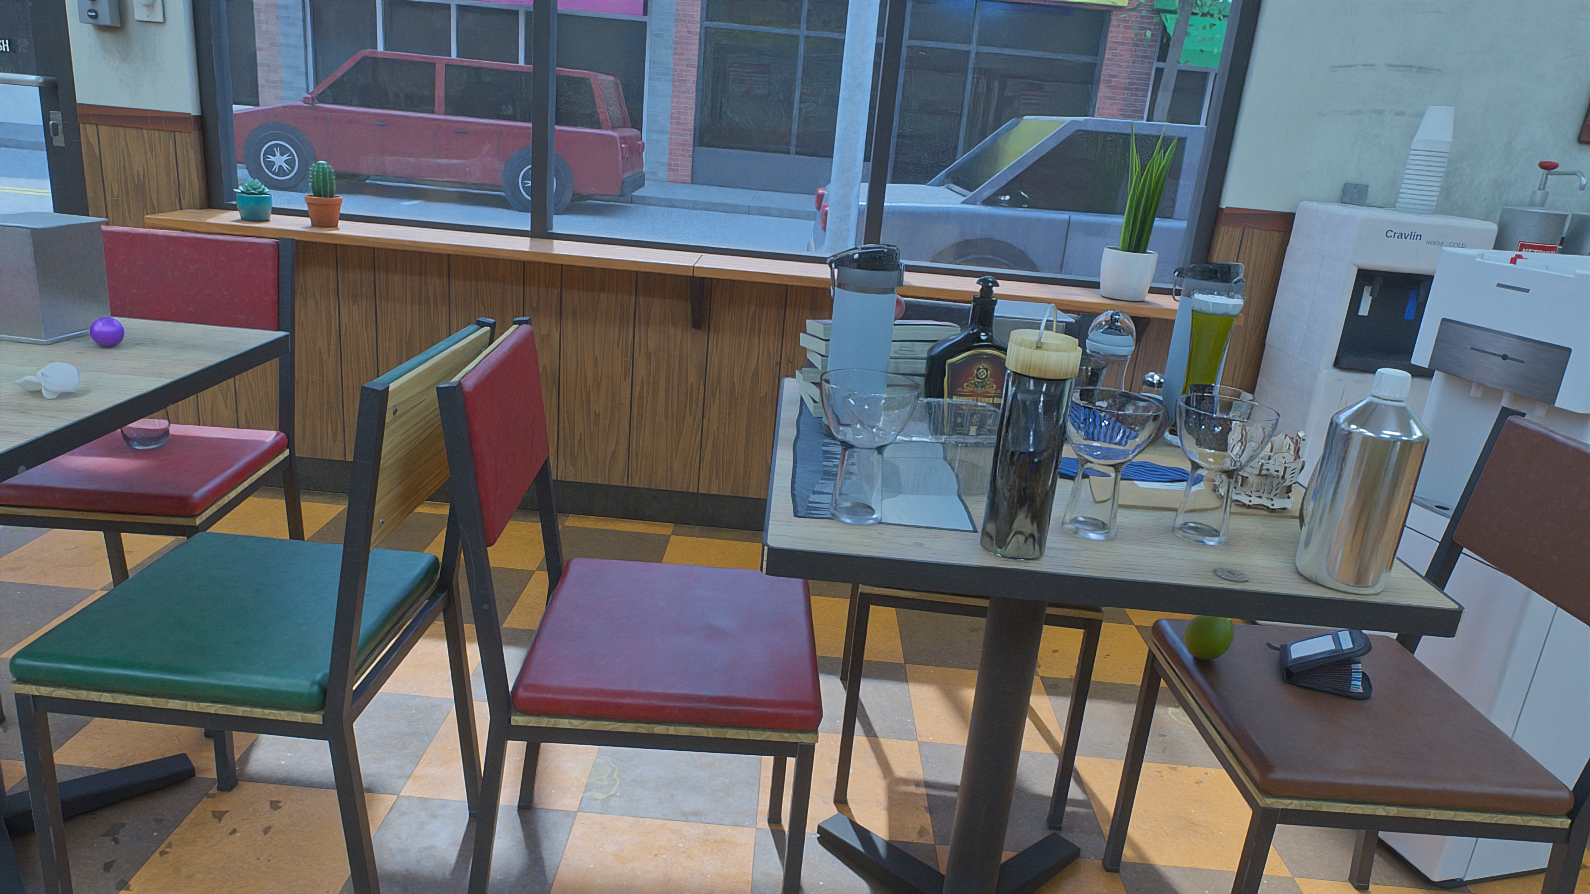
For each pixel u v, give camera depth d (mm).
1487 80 2594
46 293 1483
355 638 1220
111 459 1858
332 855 1619
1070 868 1738
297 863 1596
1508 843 1776
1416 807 1256
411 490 1297
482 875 1344
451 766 1855
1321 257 2501
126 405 1285
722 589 1570
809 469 1259
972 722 1466
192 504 1735
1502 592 1635
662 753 1946
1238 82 2650
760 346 2850
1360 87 2608
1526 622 1610
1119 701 2271
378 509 1195
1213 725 1395
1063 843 1755
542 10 2646
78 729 1864
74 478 1761
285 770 1805
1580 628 1650
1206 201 2740
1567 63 2577
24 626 2178
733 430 2925
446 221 2830
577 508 3007
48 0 2638
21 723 1265
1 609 2235
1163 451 1468
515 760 1888
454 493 1184
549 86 2706
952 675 2316
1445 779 1250
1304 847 1844
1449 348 1699
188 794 1725
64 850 1339
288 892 1539
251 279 2040
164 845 1609
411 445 1257
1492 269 1626
